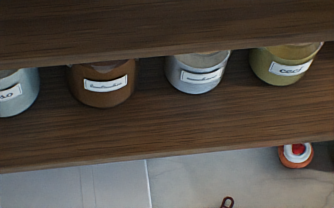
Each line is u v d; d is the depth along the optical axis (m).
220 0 0.922
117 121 1.222
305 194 1.741
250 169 1.755
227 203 1.723
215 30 0.907
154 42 0.897
